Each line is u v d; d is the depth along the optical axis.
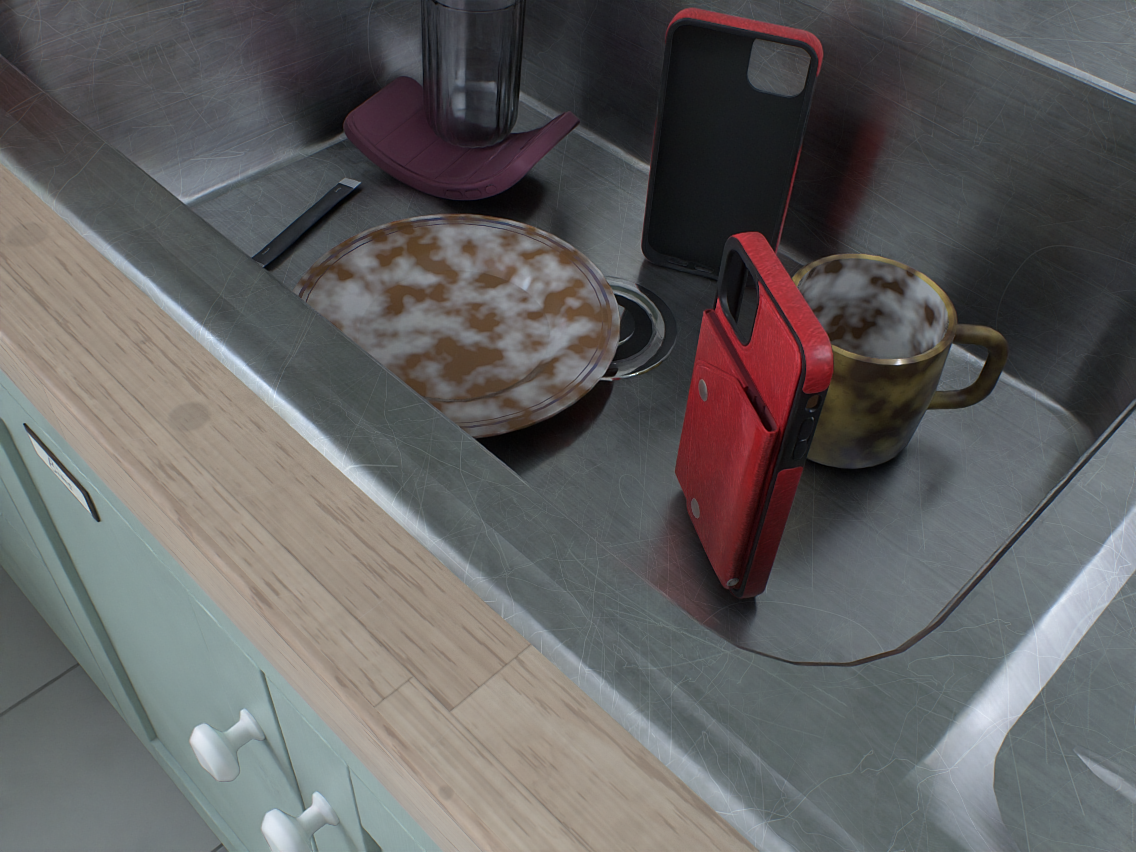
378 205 0.715
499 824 0.265
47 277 0.394
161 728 0.995
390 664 0.294
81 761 1.210
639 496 0.558
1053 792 0.282
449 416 0.569
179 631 0.652
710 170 0.636
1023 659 0.302
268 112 0.716
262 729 0.573
